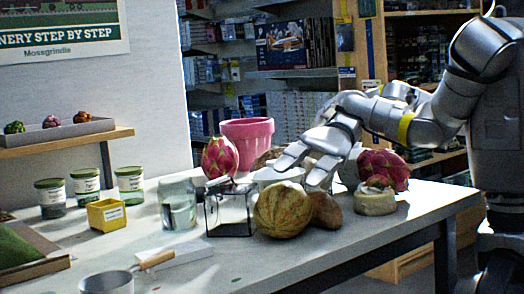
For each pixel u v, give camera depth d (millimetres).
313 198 980
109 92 1419
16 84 1278
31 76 1298
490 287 905
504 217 967
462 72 851
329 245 887
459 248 2921
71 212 1222
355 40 2520
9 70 1266
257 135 1441
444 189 1141
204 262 861
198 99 4376
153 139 1504
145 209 1195
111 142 1432
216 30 3885
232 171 1312
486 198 987
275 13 3452
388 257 1028
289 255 860
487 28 822
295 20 3038
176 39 1525
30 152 1149
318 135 958
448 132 951
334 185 1256
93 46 1382
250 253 883
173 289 770
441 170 3203
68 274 857
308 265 834
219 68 3936
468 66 857
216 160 1294
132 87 1457
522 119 876
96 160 1410
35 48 1296
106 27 1399
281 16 3470
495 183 944
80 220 1152
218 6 3967
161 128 1517
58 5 1322
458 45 844
